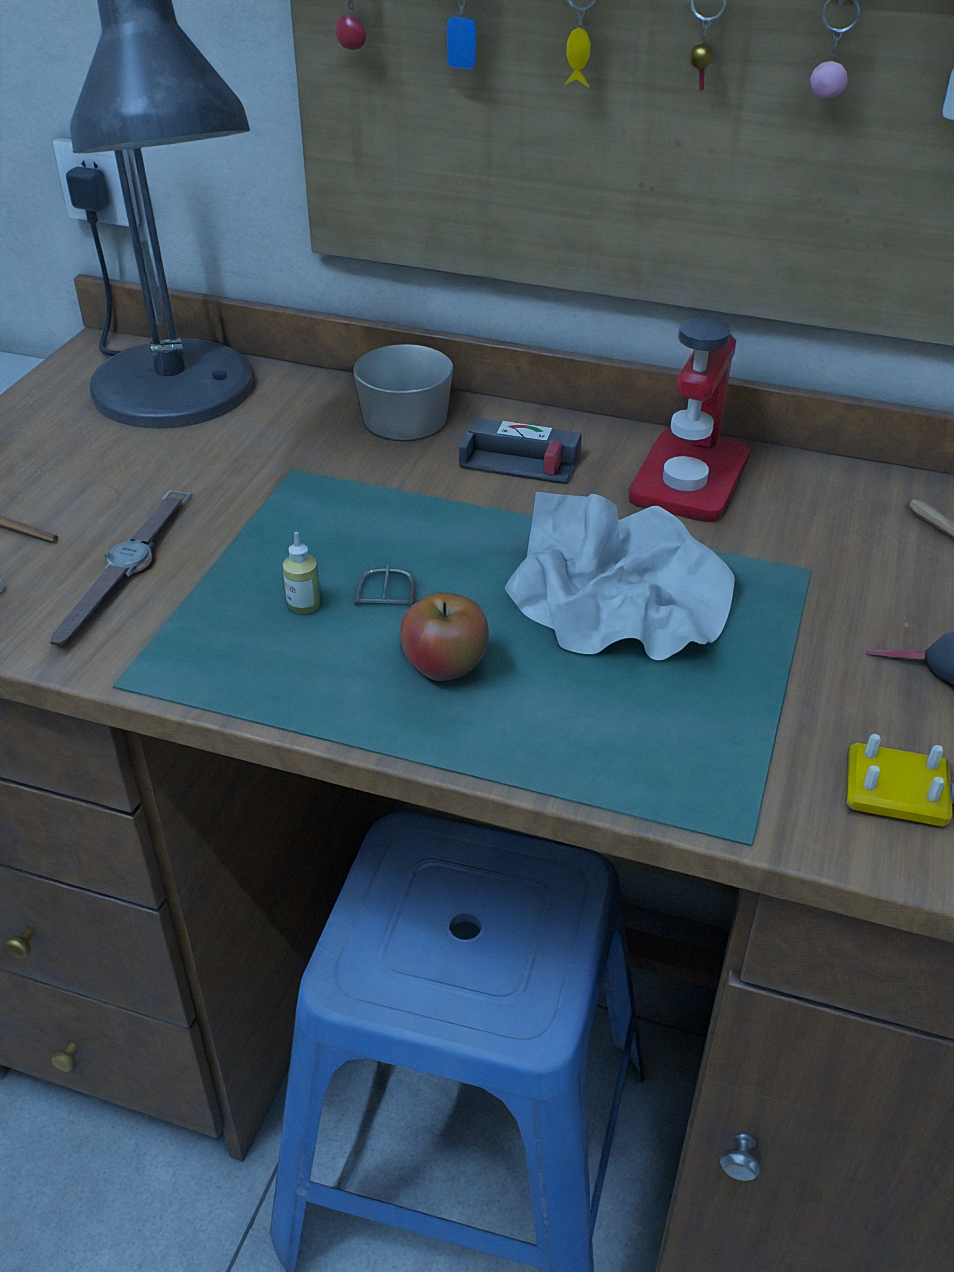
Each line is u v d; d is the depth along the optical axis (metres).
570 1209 1.231
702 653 1.002
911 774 0.882
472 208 1.199
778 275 1.143
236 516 1.150
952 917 0.811
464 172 1.179
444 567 1.089
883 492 1.185
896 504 1.169
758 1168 1.058
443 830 1.319
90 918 1.216
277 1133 1.534
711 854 0.848
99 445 1.244
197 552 1.107
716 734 0.932
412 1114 1.553
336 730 0.934
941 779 0.854
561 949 1.207
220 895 1.267
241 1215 1.457
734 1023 0.986
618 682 0.975
